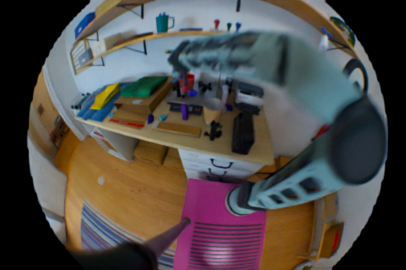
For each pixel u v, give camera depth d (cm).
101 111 59.9
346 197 43.8
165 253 68.6
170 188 116.4
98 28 26.3
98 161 119.5
